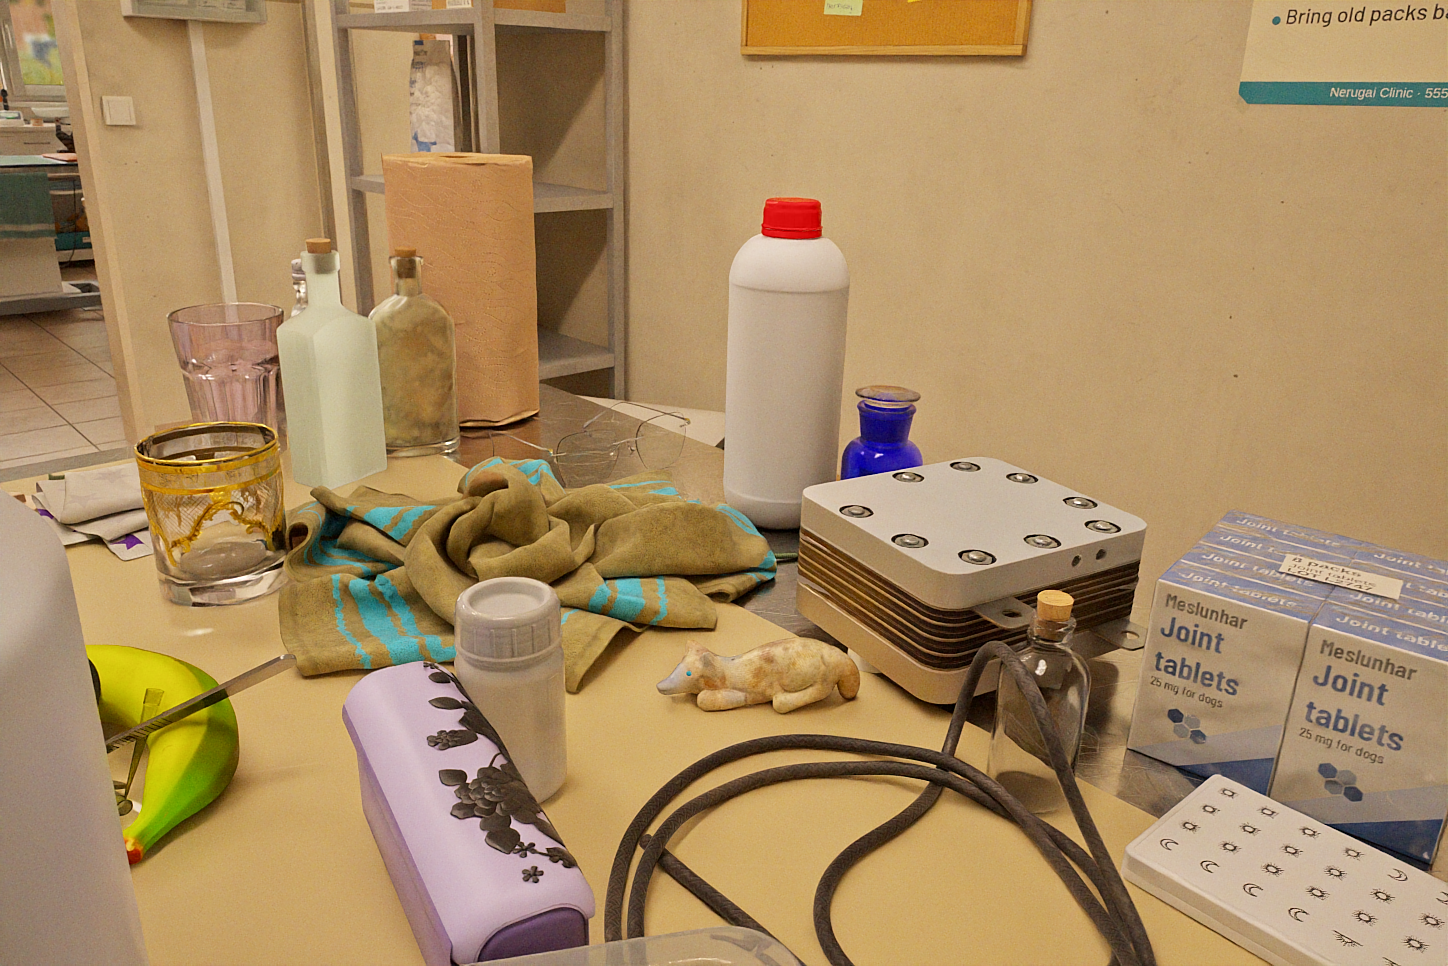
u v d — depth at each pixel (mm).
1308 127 1458
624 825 474
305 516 684
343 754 518
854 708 569
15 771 271
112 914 319
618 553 678
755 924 411
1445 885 432
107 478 790
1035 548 564
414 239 951
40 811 281
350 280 3907
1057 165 1735
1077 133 1699
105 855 315
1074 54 1675
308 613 631
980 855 462
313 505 721
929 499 627
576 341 2753
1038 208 1776
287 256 3779
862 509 604
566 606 638
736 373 765
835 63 2016
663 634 639
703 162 2333
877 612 580
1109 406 1759
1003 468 684
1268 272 1535
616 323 2612
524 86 2753
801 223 732
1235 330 1586
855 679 568
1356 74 1403
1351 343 1476
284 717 546
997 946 413
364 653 585
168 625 633
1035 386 1852
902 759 527
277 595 673
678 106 2352
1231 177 1544
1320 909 417
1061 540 575
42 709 281
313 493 720
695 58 2282
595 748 528
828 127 2061
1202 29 1530
